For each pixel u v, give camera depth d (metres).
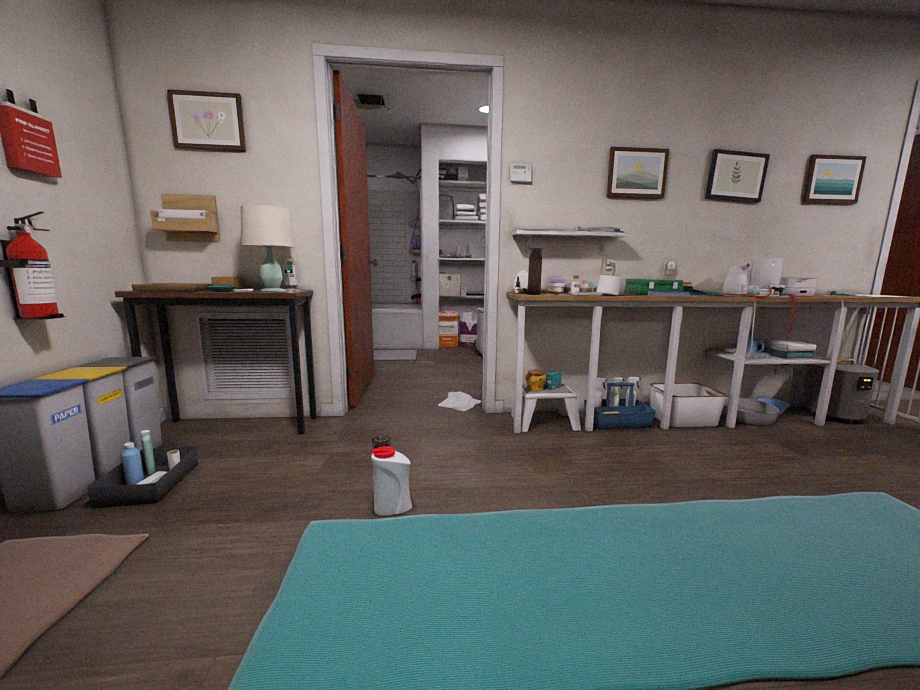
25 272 1.553
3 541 1.381
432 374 3.604
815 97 2.458
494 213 2.404
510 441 2.221
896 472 1.941
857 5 2.314
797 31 2.374
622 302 2.246
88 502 1.608
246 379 2.472
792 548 1.385
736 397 2.420
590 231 2.388
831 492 1.754
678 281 2.370
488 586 1.198
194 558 1.307
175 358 2.410
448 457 2.023
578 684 0.916
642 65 2.331
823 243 2.646
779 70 2.407
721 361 2.745
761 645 1.020
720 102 2.412
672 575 1.253
